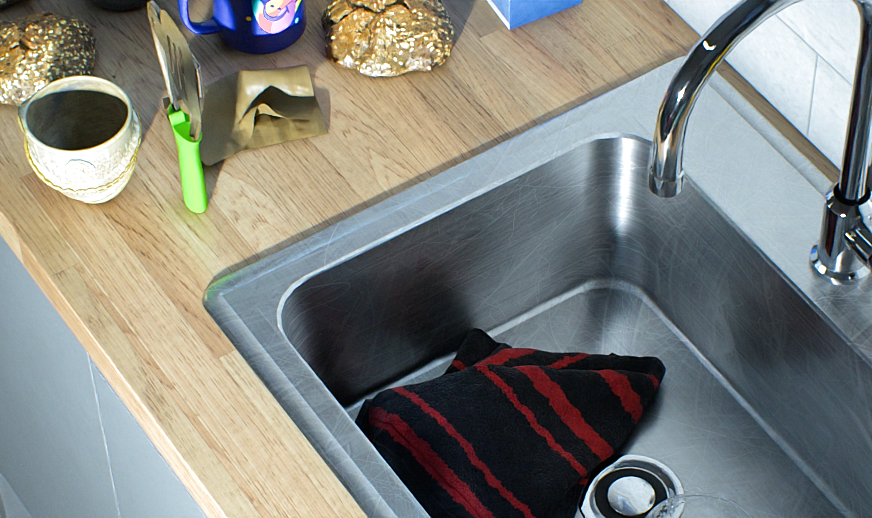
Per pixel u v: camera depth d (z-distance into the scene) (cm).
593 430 222.0
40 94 218.3
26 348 255.3
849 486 217.9
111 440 240.7
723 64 230.0
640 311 234.1
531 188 223.8
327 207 219.8
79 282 214.9
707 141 223.6
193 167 215.3
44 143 220.7
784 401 221.6
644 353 231.0
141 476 236.6
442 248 222.1
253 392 207.2
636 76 229.2
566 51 231.4
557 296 235.0
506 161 222.5
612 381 223.2
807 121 222.6
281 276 214.6
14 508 307.0
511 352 224.3
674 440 224.7
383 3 229.5
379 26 228.7
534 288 232.7
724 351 227.2
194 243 217.5
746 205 218.8
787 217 217.8
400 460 219.4
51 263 216.3
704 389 228.3
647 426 225.8
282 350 209.6
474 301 229.0
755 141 223.5
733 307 222.8
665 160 189.0
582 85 228.6
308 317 217.6
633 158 225.9
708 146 223.3
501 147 223.4
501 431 219.5
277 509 199.8
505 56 231.1
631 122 225.3
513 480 218.9
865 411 211.0
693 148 223.1
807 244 215.9
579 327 233.1
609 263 235.1
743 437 224.8
